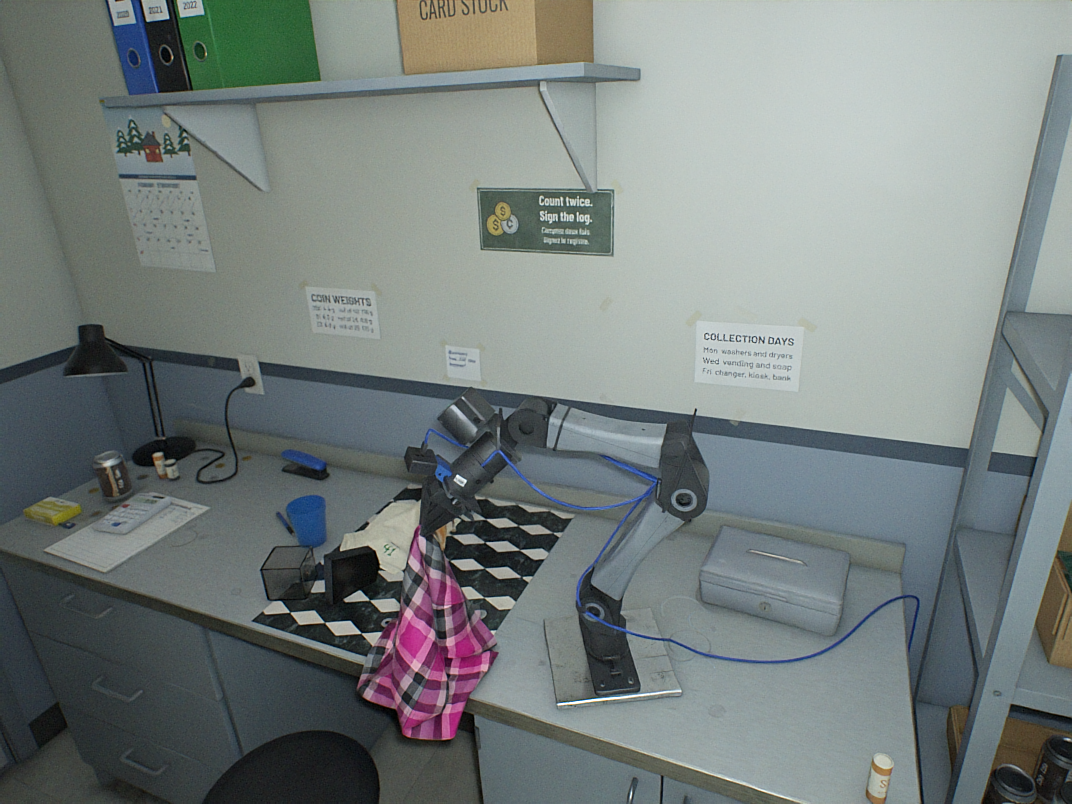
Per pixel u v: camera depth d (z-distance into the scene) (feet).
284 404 6.267
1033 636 3.397
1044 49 3.296
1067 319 3.562
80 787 6.594
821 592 3.953
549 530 5.129
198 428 6.778
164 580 4.777
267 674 5.360
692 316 4.463
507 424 3.565
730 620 4.163
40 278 6.530
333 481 5.977
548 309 4.855
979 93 3.455
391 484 5.883
